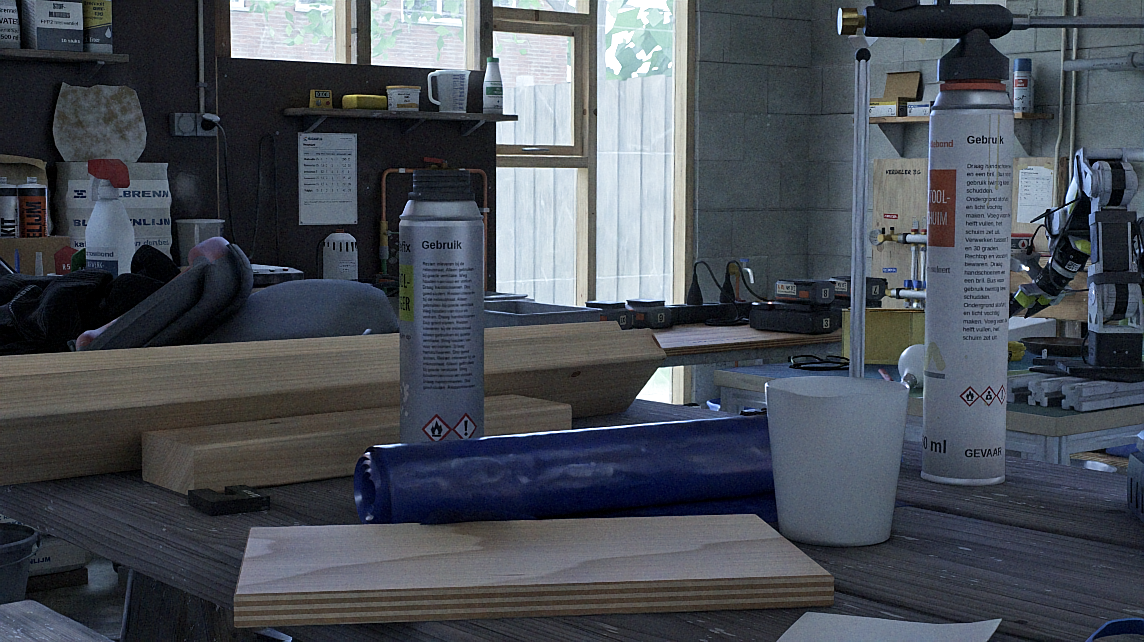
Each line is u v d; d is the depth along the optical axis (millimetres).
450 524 1014
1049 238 3108
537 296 11740
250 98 5245
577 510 1118
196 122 5088
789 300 3516
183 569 1064
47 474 1237
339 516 1122
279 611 845
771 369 3196
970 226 1228
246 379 1290
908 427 2819
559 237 11495
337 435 1260
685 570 897
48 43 4679
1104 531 1083
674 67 6572
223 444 1199
